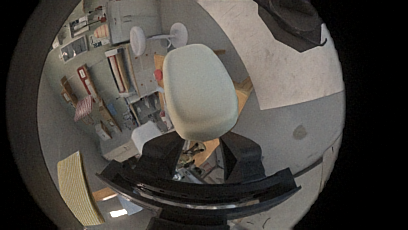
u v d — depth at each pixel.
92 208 0.167
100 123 1.891
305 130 0.303
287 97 0.161
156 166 0.063
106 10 0.642
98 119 1.844
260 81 0.229
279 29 0.096
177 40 1.208
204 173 2.689
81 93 1.324
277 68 0.163
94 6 0.633
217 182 2.240
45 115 0.521
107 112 1.704
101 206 0.637
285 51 0.118
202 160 0.595
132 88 1.642
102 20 0.781
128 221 0.768
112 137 2.112
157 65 0.518
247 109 0.879
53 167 0.332
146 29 1.186
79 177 0.277
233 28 0.214
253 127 0.876
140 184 0.053
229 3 0.163
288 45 0.098
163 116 0.642
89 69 1.245
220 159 1.669
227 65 0.871
